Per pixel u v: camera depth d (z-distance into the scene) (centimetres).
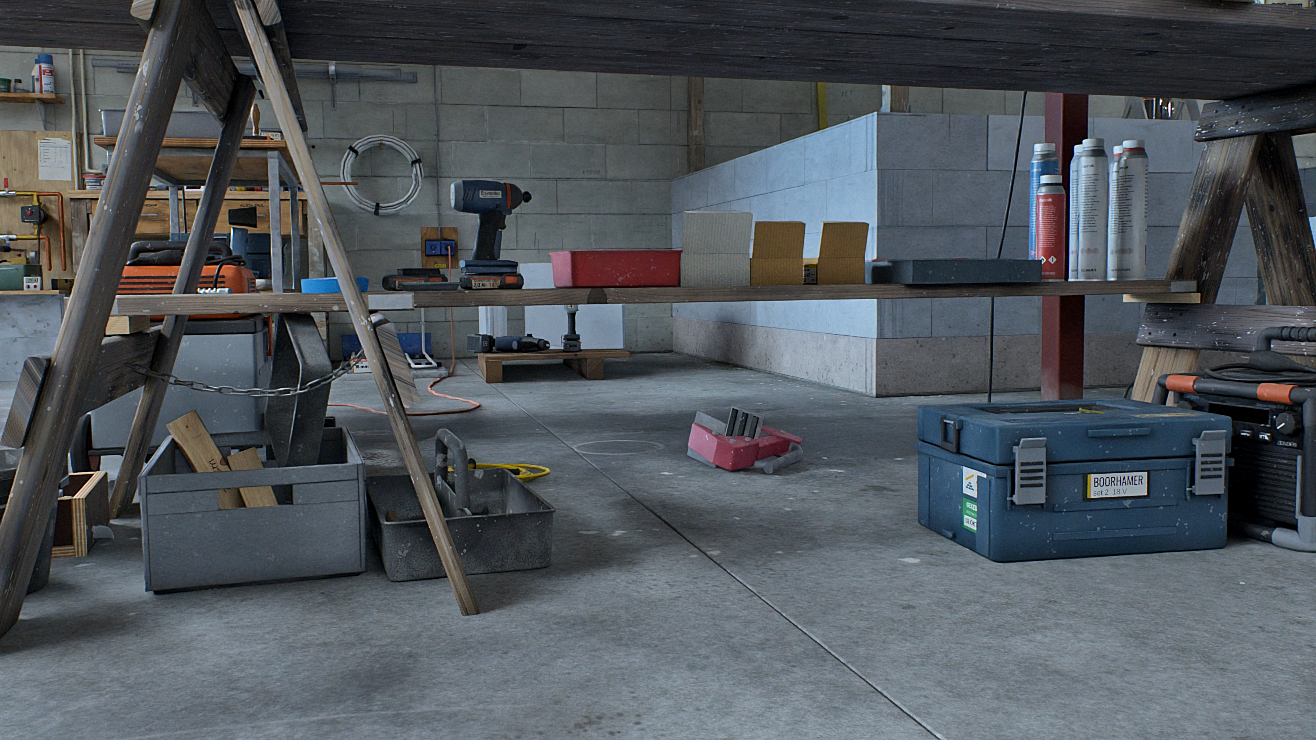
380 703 114.0
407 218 609.3
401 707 112.9
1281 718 107.4
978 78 240.2
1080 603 145.6
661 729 106.6
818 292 234.5
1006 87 252.2
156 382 206.1
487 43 199.2
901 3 173.3
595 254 219.9
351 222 602.0
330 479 160.5
